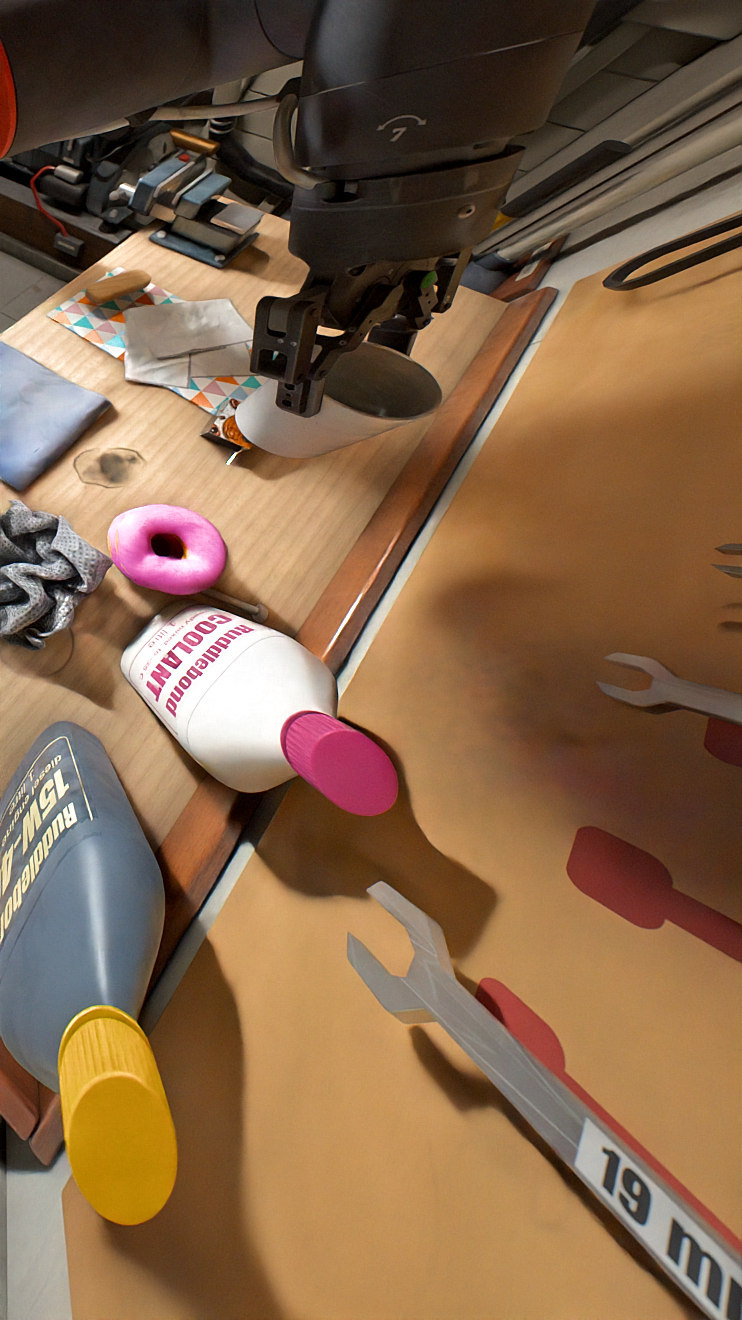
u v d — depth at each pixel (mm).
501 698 259
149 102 215
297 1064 205
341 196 192
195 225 657
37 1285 223
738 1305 101
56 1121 262
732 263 386
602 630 248
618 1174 119
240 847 322
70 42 166
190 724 271
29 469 504
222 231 640
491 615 302
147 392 568
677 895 165
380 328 276
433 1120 167
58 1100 266
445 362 589
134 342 597
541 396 437
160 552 469
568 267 626
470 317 627
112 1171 151
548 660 256
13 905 249
